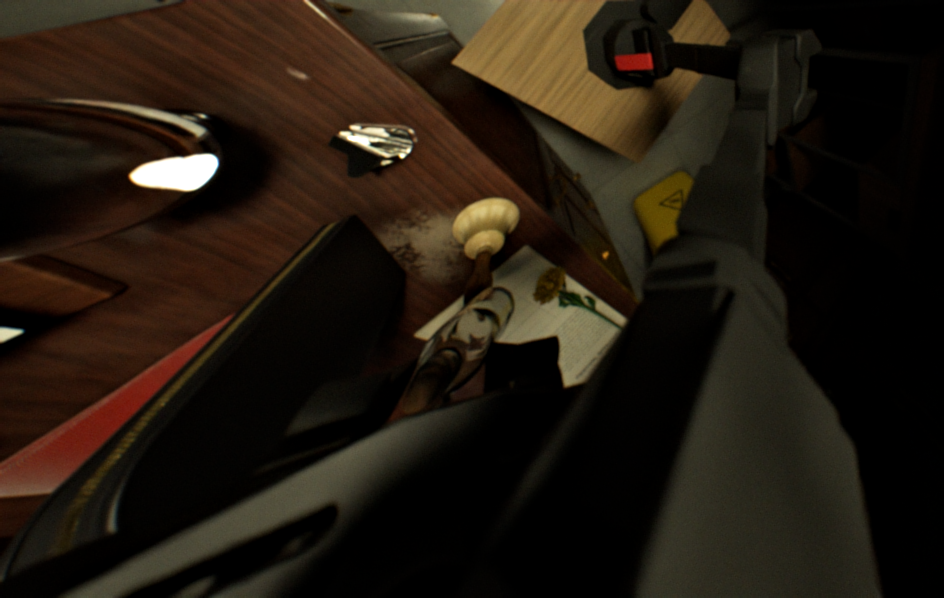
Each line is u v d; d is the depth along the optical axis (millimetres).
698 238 84
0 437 277
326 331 263
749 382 60
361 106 314
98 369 287
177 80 258
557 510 57
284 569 79
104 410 289
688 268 82
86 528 156
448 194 380
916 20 2891
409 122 338
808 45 246
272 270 319
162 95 257
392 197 350
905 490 1288
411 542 82
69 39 235
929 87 781
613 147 674
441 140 359
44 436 286
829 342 1536
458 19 943
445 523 86
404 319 398
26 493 286
